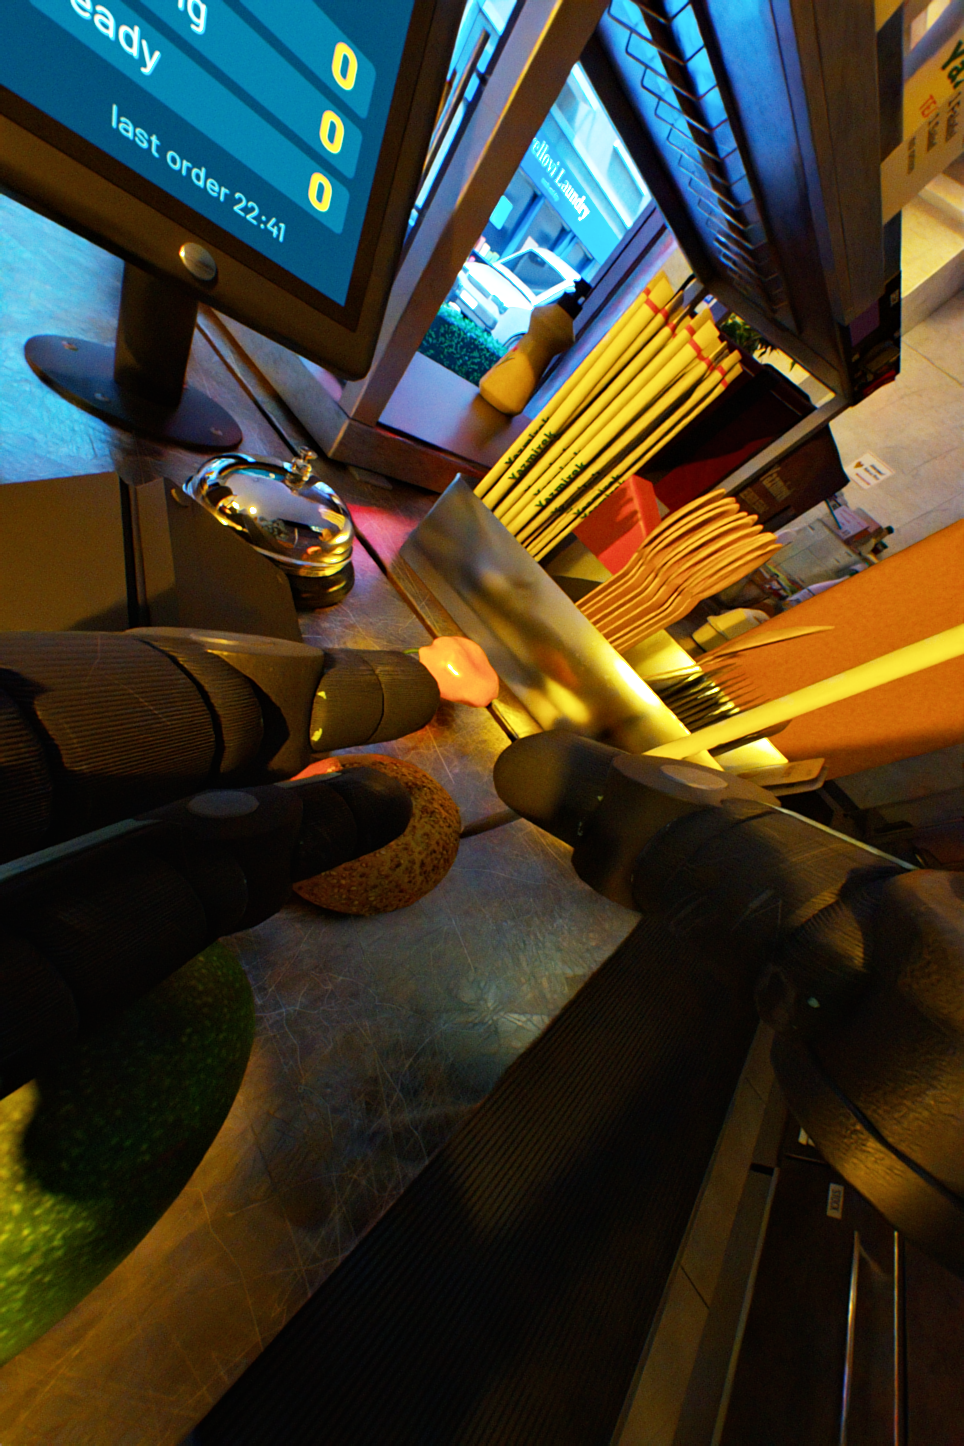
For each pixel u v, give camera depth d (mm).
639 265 2237
